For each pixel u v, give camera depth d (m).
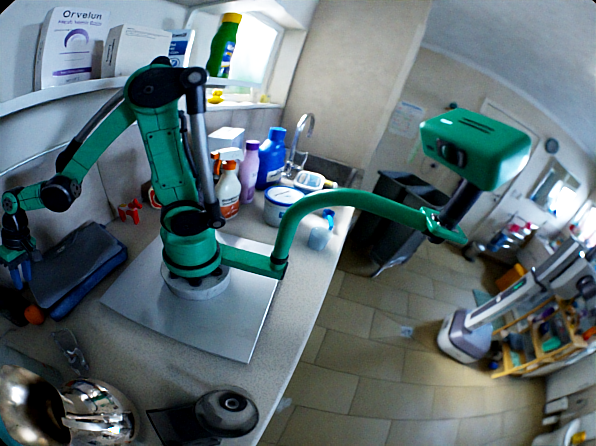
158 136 0.182
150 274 0.381
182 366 0.261
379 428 0.673
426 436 0.583
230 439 0.168
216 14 0.334
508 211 1.932
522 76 0.779
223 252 0.383
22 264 0.151
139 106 0.143
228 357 0.292
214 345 0.303
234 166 0.505
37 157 0.191
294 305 0.430
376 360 1.091
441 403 0.798
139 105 0.134
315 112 1.178
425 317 1.445
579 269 0.463
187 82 0.129
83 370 0.167
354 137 1.215
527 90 0.943
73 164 0.159
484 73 1.133
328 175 1.401
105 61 0.149
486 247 2.342
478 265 2.252
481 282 1.966
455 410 0.730
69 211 0.325
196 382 0.244
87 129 0.160
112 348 0.233
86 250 0.322
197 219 0.262
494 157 0.105
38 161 0.197
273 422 0.670
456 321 1.206
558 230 1.682
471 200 0.192
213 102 0.689
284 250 0.340
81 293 0.265
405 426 0.673
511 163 0.107
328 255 0.584
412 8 0.519
